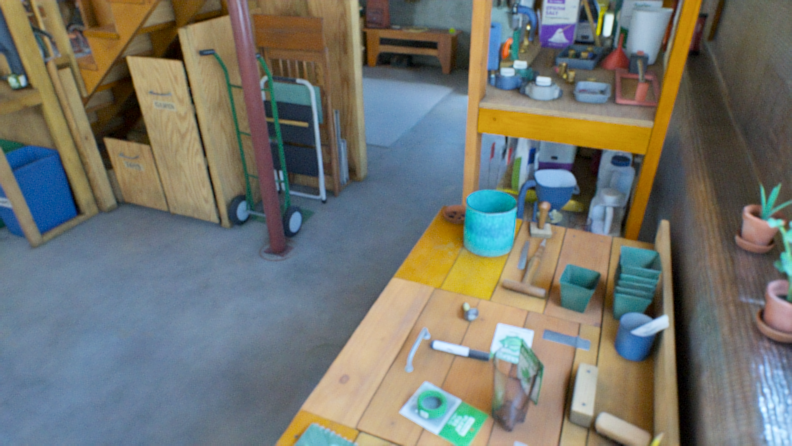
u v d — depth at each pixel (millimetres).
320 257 2997
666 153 2031
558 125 1631
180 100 2892
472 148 1787
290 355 2337
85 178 3352
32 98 2951
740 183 1345
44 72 2985
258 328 2493
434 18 6323
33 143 3354
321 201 3548
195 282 2813
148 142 3635
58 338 2456
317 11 3387
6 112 2838
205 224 3339
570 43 2295
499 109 1684
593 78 1866
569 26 2264
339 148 3596
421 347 1183
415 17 6409
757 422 724
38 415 2077
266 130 2665
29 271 2927
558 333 1212
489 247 1465
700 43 2675
